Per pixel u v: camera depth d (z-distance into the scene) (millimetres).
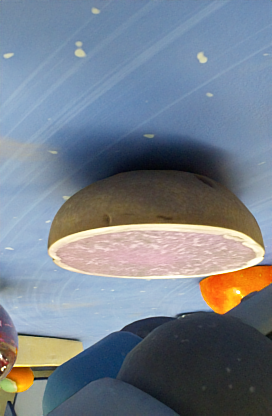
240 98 115
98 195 123
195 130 128
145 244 135
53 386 66
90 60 98
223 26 91
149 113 118
